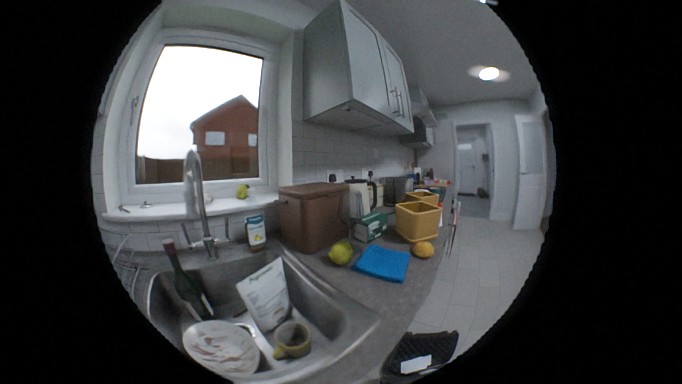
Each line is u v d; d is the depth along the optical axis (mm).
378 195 937
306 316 314
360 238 518
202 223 347
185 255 320
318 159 799
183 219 376
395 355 338
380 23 878
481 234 1422
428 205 509
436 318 547
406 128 894
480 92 1532
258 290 264
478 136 3554
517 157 1253
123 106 215
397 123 787
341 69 515
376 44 692
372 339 137
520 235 752
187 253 339
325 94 594
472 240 1387
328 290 277
